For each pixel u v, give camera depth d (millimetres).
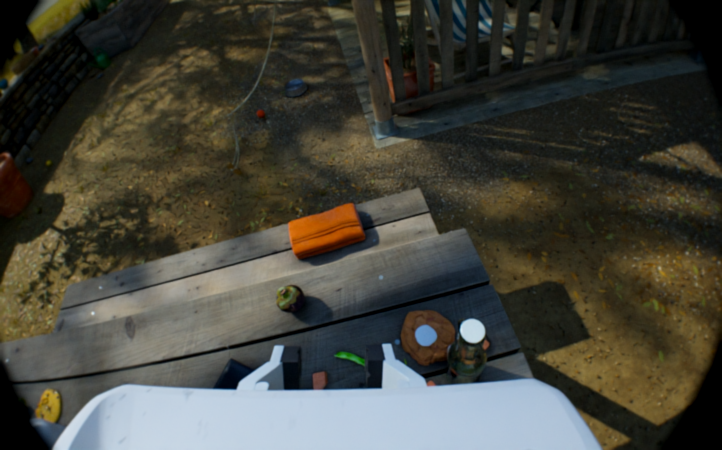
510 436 111
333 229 1152
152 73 3900
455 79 2418
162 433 109
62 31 4378
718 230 1303
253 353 685
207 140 2608
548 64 2020
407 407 127
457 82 2389
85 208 2443
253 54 3488
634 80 2041
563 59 2029
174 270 1268
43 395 699
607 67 2177
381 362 171
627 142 1734
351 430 116
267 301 754
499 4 1712
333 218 1188
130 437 105
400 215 1203
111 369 724
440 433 114
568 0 1730
